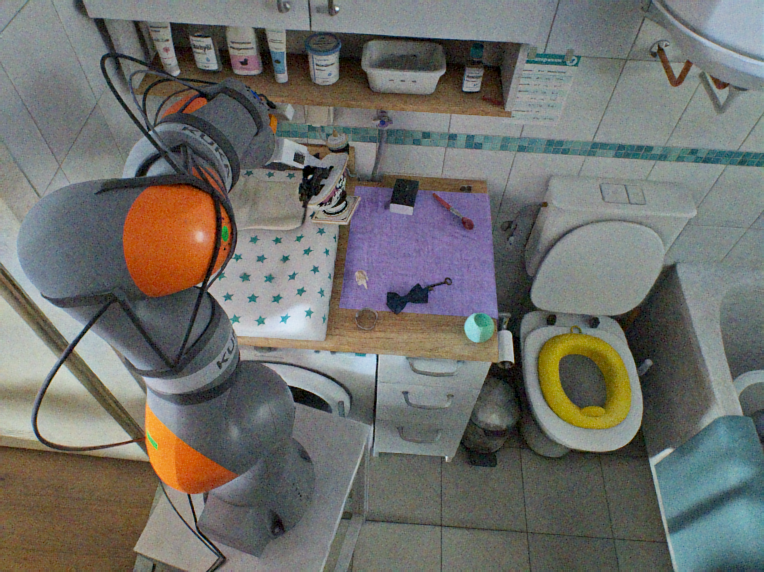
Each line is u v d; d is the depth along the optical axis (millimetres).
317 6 1052
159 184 590
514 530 1951
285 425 937
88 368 1481
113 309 636
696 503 1680
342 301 1417
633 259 1698
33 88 991
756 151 1549
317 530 1174
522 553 1908
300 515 1177
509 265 2024
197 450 812
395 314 1399
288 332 1329
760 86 950
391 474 2055
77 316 639
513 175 1677
